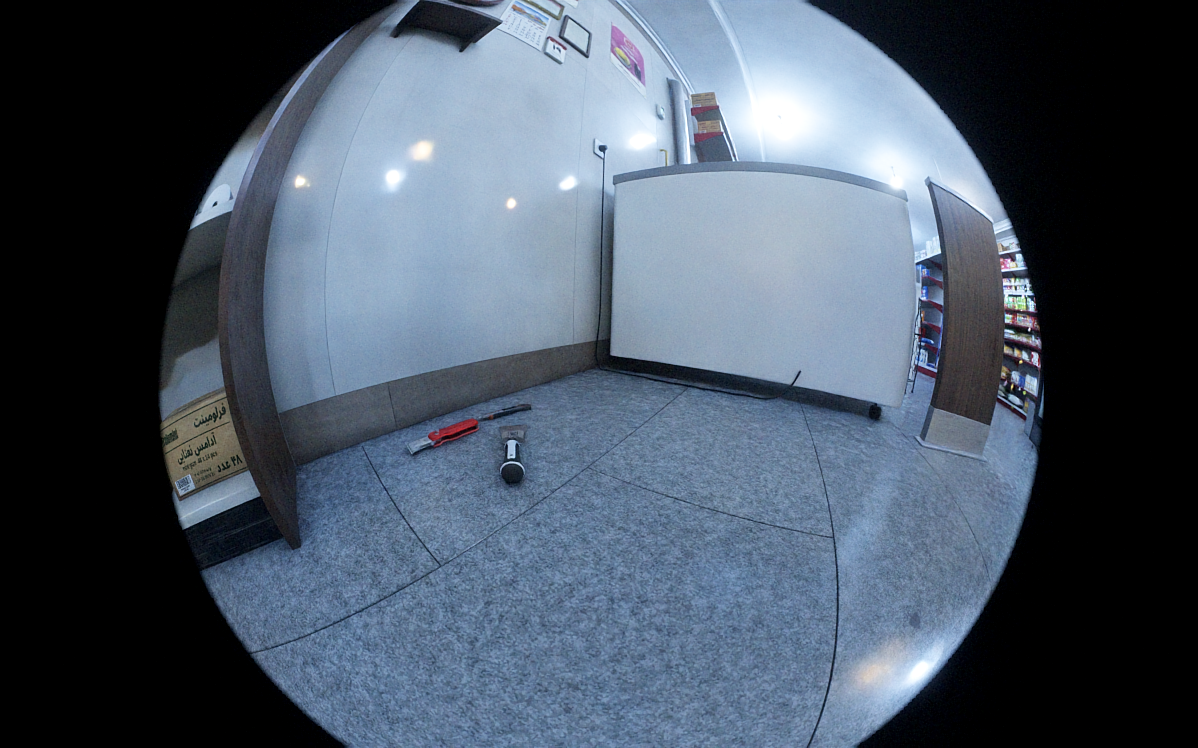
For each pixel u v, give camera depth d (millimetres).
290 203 178
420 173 411
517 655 148
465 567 236
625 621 192
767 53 731
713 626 175
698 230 818
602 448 525
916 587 99
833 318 645
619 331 1089
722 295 839
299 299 280
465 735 54
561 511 348
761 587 209
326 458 366
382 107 225
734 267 790
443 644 139
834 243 572
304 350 314
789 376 774
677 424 640
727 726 68
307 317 306
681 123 1429
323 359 356
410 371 544
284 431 282
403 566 212
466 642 149
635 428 616
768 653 130
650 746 63
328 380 372
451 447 490
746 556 257
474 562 246
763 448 514
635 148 1122
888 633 74
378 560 206
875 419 635
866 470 379
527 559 262
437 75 268
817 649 111
